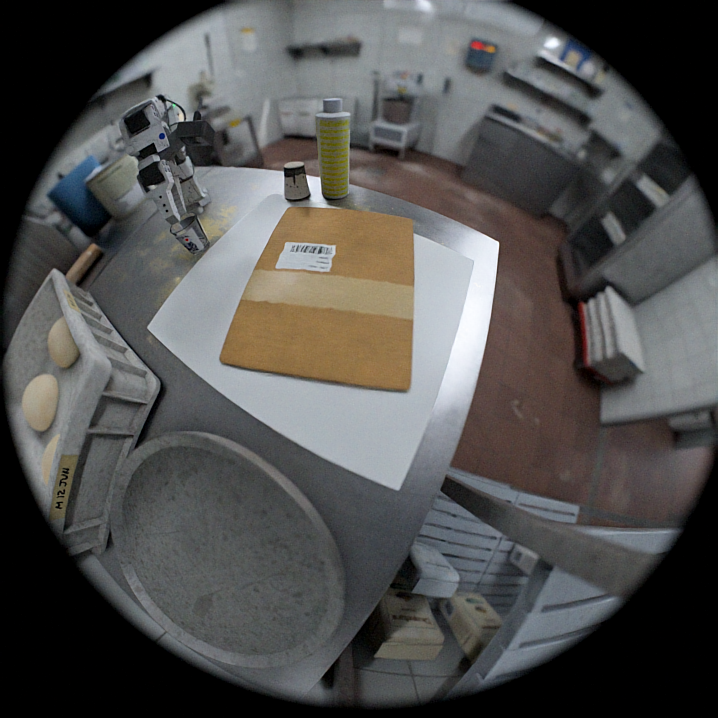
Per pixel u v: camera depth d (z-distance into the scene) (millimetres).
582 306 1246
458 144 2045
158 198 167
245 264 258
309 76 1670
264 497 147
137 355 197
